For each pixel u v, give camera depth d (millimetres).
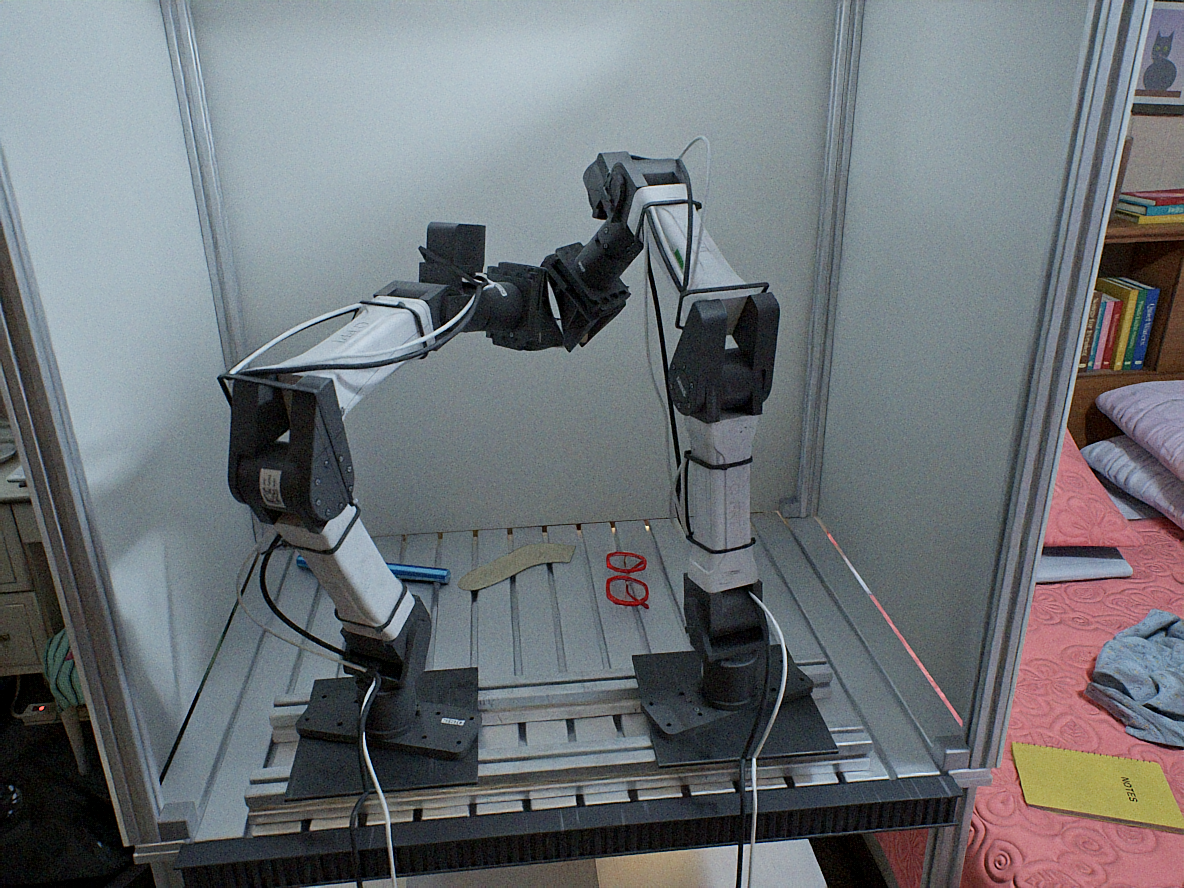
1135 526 2102
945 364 1129
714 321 930
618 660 1257
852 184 1385
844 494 1485
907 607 1275
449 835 992
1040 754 1434
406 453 1528
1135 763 1415
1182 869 1254
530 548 1530
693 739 1047
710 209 1426
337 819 1011
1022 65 939
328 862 981
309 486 810
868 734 1062
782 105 1379
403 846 982
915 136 1176
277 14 1267
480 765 1024
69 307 910
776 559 1492
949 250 1104
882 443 1327
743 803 973
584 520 1609
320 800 1011
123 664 922
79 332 928
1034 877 1232
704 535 1042
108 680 913
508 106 1340
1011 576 968
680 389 990
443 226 1029
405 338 947
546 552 1518
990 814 1332
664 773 1042
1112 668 1519
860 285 1375
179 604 1164
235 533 1418
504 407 1515
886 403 1305
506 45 1310
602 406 1532
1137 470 2154
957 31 1062
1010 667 1013
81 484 847
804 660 1185
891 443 1296
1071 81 863
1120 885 1230
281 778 1015
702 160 1397
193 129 1289
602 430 1548
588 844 1009
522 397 1511
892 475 1299
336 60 1295
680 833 1017
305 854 973
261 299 1409
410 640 1018
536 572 1466
